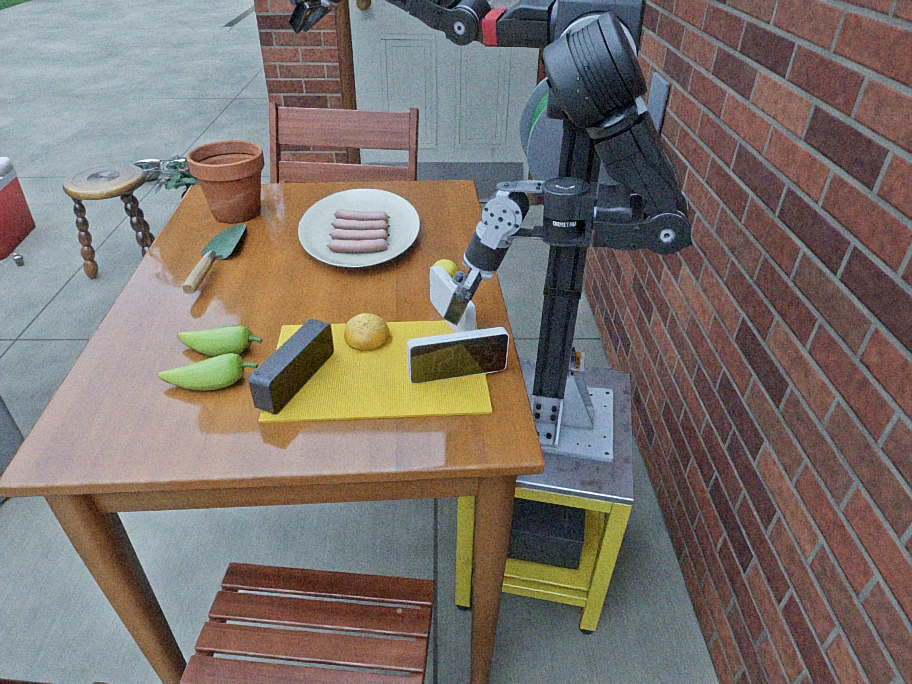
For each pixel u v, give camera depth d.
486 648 1.167
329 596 0.982
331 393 0.910
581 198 0.816
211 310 1.084
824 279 0.954
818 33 0.960
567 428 1.230
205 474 0.789
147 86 4.920
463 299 0.879
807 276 0.999
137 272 1.184
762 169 1.137
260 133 4.036
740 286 1.225
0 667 1.302
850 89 0.887
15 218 2.775
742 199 1.214
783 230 1.069
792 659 1.035
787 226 1.056
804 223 1.006
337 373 0.946
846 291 0.901
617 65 0.676
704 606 1.388
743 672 1.205
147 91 4.805
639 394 1.849
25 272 2.606
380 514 1.645
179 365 0.962
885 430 0.820
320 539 1.579
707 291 1.377
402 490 0.892
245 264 1.213
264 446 0.829
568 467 1.161
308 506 1.662
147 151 3.758
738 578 1.230
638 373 1.859
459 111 2.921
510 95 2.885
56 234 2.884
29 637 1.357
